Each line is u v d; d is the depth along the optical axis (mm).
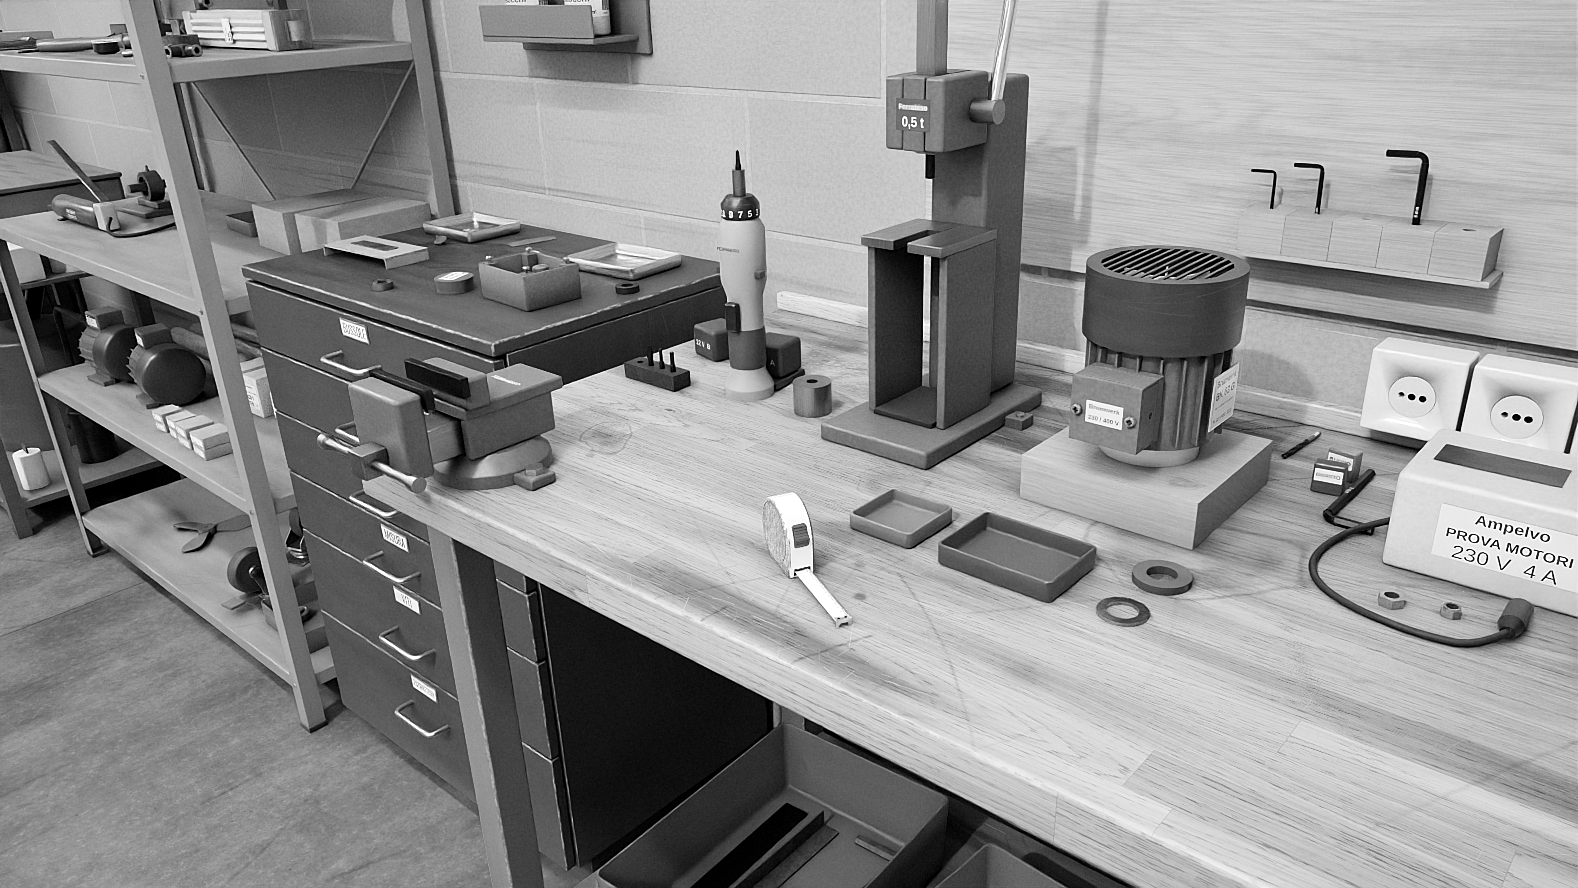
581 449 1230
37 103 3674
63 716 2343
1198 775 715
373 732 2257
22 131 3864
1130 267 1068
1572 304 1040
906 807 1640
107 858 1959
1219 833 668
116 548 2807
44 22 3402
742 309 1309
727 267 1289
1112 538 1003
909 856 1518
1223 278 949
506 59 1989
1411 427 1105
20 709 2371
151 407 2557
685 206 1807
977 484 1114
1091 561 947
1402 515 920
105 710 2357
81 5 3172
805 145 1603
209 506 2967
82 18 3197
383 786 2106
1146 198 1277
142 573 2896
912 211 1518
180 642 2589
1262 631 860
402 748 2203
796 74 1573
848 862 1636
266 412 2477
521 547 1055
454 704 1852
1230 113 1186
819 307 1634
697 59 1688
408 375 1149
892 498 1078
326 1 2318
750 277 1289
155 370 2490
